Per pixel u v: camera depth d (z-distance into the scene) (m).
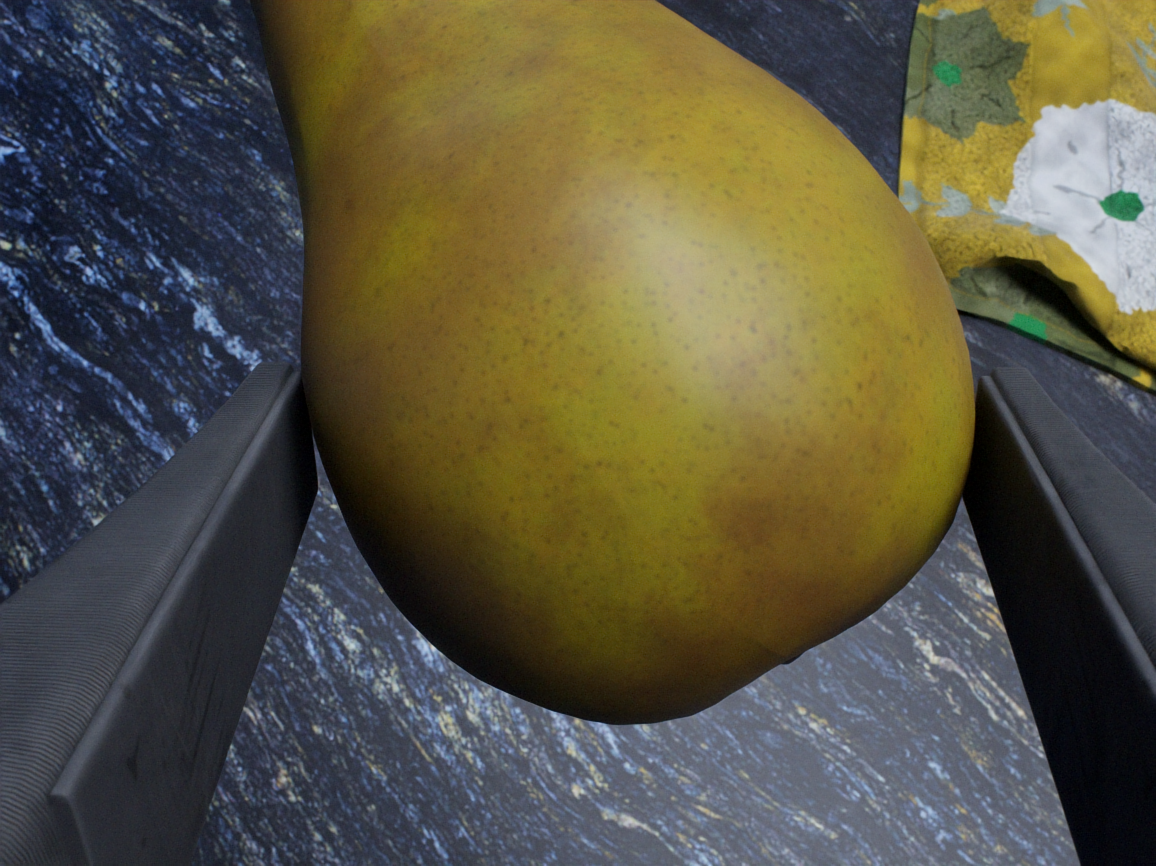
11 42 0.579
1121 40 0.549
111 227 0.542
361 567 0.487
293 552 0.126
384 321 0.107
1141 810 0.083
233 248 0.537
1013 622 0.113
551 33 0.116
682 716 0.121
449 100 0.115
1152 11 0.569
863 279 0.105
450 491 0.105
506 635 0.110
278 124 0.559
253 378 0.126
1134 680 0.085
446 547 0.108
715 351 0.099
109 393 0.515
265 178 0.549
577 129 0.106
